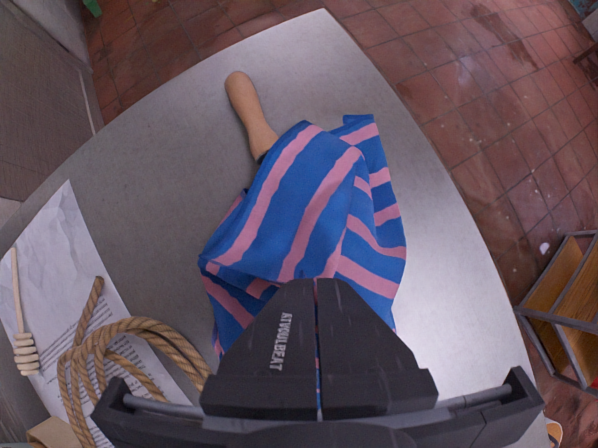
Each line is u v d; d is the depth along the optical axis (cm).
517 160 107.1
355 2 111.3
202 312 23.4
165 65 108.1
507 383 8.4
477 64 110.0
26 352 20.4
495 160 106.9
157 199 23.9
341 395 7.8
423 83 108.5
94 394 21.9
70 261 23.4
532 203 106.0
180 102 24.5
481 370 23.2
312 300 13.6
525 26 113.2
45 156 59.2
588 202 106.7
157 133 24.3
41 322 22.9
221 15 110.1
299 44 25.0
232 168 24.2
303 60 24.9
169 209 23.9
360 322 12.0
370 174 23.5
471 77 109.4
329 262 17.1
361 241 19.3
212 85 24.7
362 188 22.1
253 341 11.1
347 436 5.7
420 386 7.8
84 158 24.1
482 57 110.4
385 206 23.2
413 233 24.0
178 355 22.3
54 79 73.0
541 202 106.2
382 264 19.2
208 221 23.9
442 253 23.9
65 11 90.3
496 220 105.4
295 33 25.1
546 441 22.5
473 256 23.9
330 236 17.8
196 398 22.8
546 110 109.4
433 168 24.4
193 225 23.8
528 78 110.4
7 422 19.5
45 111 63.6
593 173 107.8
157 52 108.7
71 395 22.4
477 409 8.6
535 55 111.7
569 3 117.3
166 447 7.0
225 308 21.5
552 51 112.6
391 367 9.5
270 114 24.5
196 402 22.8
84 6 111.5
